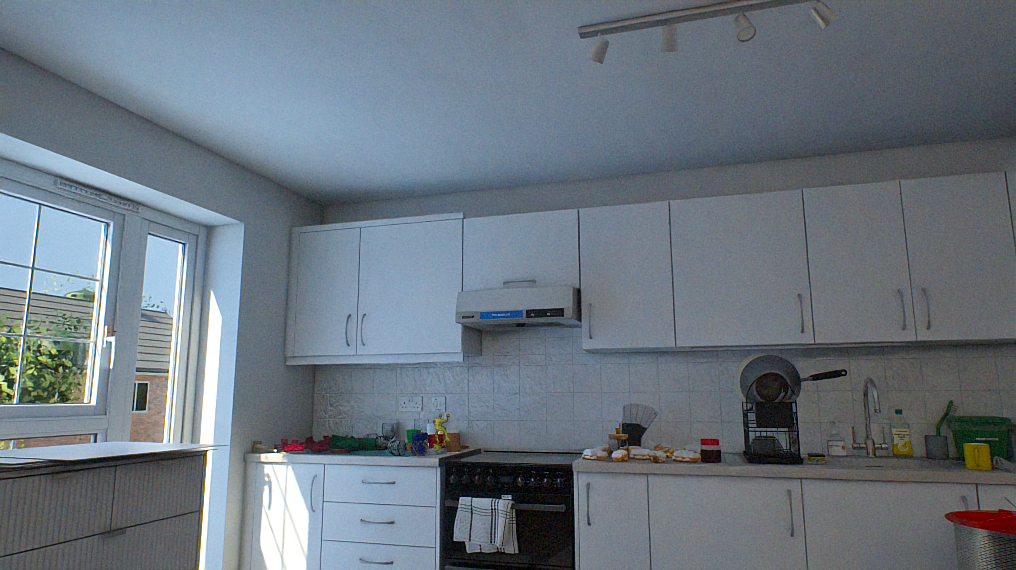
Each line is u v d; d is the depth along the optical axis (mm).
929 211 2792
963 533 1816
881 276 2806
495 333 3610
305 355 3584
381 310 3490
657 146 3129
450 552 2915
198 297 3337
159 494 2209
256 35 2152
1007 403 2862
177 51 2249
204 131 2929
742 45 2226
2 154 2398
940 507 2391
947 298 2720
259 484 3241
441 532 2953
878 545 2429
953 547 2360
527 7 2003
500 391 3549
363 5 1989
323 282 3624
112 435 2812
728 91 2564
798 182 3273
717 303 2988
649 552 2659
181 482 2305
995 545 1784
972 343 2877
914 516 2410
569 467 2821
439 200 3851
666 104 2677
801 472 2525
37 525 1800
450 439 3264
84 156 2499
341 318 3554
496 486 2901
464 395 3605
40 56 2278
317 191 3795
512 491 2876
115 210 2886
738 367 3056
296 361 3617
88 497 1953
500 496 2888
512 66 2362
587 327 3148
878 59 2324
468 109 2715
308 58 2300
